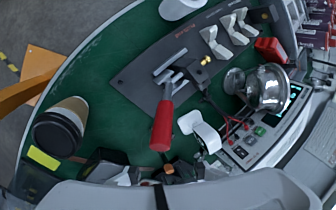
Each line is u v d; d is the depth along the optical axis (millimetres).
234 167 399
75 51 150
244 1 182
